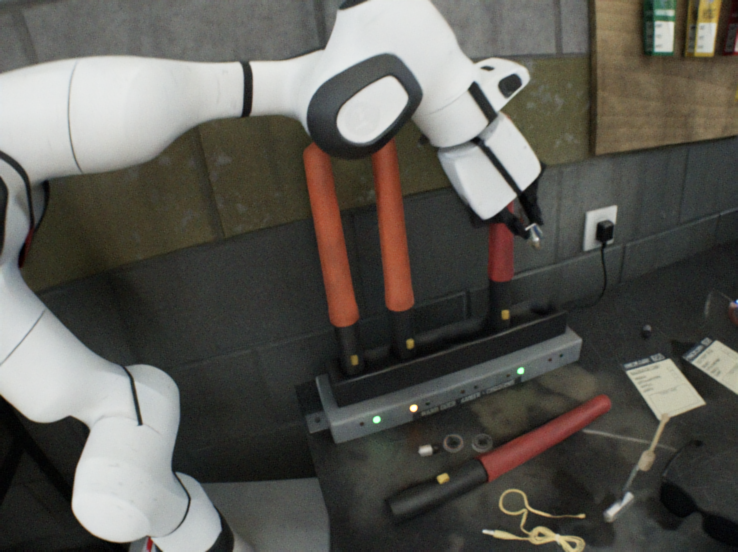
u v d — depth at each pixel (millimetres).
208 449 868
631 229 931
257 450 904
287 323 788
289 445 922
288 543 727
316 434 739
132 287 677
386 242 630
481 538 542
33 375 396
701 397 662
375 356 738
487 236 825
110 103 336
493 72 460
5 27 456
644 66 730
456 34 641
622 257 966
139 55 531
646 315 877
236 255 706
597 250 932
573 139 785
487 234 823
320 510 784
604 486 570
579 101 752
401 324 694
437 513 587
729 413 618
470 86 434
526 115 737
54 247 607
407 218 763
